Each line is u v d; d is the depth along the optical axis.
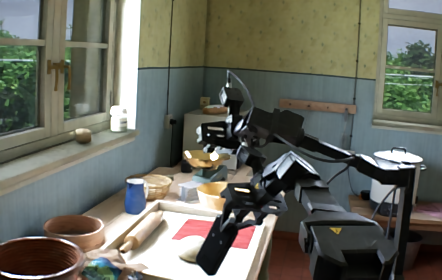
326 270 0.486
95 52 2.256
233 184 0.854
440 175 3.485
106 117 2.406
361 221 0.560
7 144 1.590
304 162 0.765
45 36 1.770
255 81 3.708
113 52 2.402
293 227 3.833
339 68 3.541
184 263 1.472
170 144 3.104
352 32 3.471
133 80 2.432
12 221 1.451
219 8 3.674
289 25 3.574
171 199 2.209
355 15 3.443
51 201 1.698
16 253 1.193
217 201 1.959
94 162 2.037
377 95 3.624
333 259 0.467
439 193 3.508
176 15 2.953
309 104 3.624
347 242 0.504
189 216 1.927
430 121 3.561
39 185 1.608
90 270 1.326
